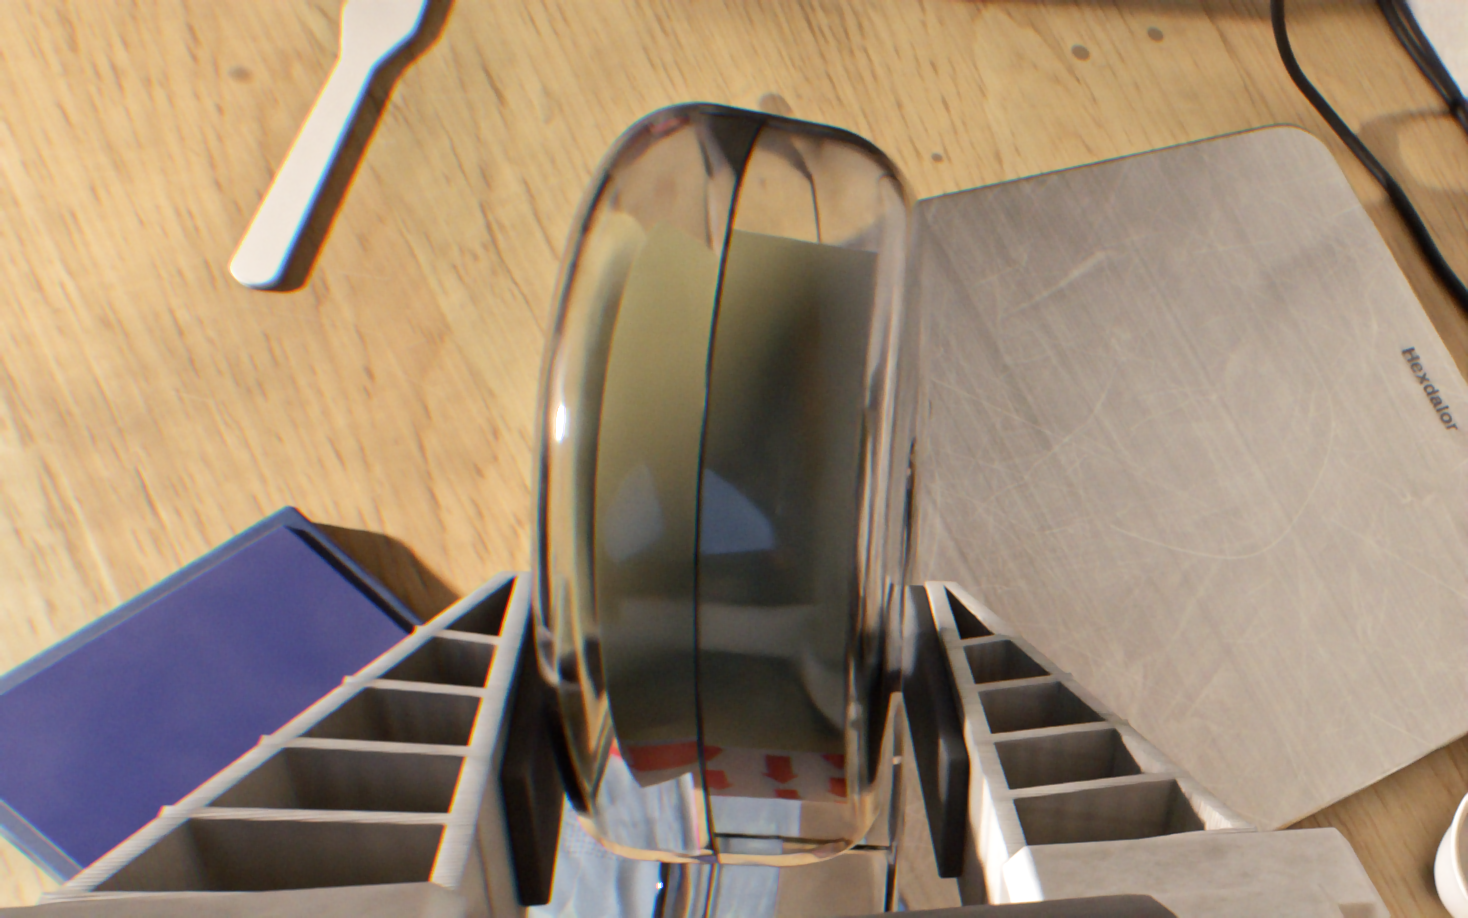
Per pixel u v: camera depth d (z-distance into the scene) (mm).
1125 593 470
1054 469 474
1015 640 128
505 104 469
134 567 387
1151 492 486
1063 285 498
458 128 461
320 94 447
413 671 106
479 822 90
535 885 104
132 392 400
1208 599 481
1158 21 591
